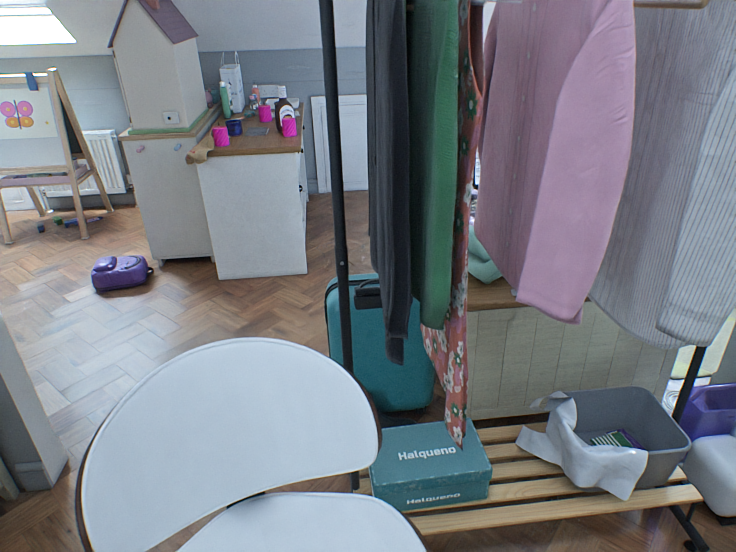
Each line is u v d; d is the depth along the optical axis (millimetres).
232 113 3255
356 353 1717
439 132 756
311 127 3865
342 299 1129
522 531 1490
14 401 1495
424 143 824
